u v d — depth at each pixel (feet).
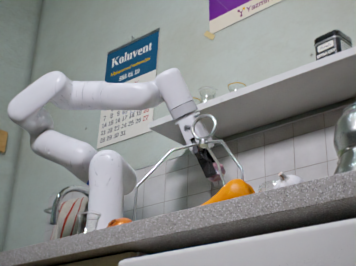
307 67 4.979
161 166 6.720
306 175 5.383
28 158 8.758
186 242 3.635
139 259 3.484
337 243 2.669
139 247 3.792
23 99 5.470
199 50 7.001
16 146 9.010
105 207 5.044
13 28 9.548
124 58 7.949
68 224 7.026
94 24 8.785
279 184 3.321
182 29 7.349
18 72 9.398
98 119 7.901
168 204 6.440
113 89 5.316
